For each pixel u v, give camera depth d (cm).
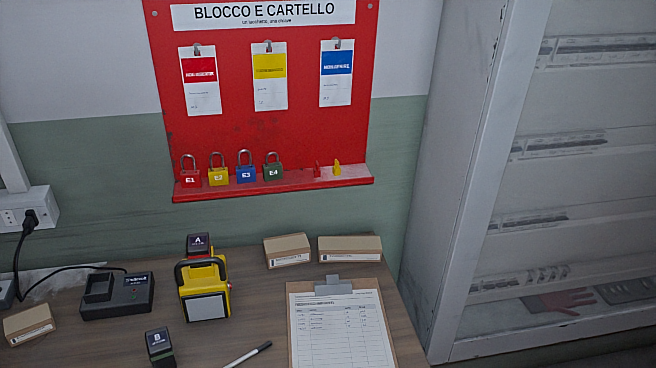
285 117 108.3
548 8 77.3
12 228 105.1
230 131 107.6
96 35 90.7
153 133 104.8
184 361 98.8
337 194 124.9
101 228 116.5
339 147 115.9
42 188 105.6
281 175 112.9
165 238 122.1
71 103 97.3
